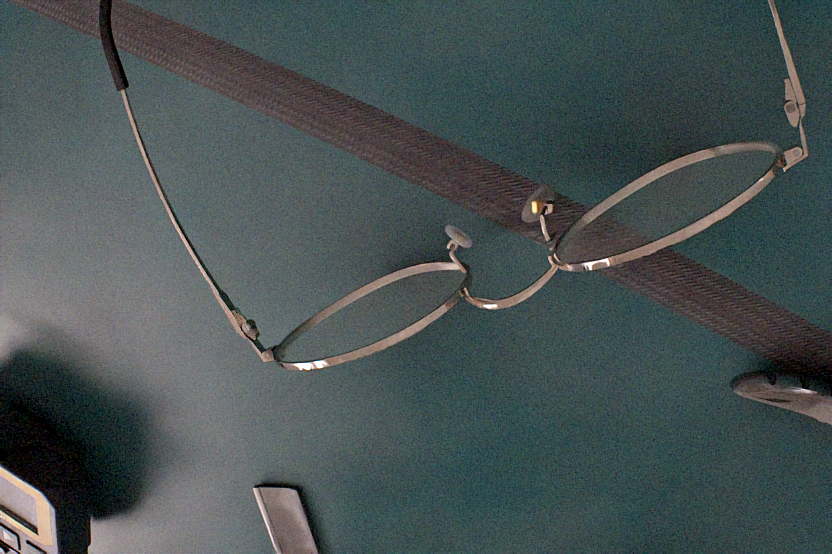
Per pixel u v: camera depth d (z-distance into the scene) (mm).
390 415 230
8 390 288
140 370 256
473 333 210
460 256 202
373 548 256
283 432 246
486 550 241
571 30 170
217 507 273
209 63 199
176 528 286
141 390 260
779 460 196
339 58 190
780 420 192
